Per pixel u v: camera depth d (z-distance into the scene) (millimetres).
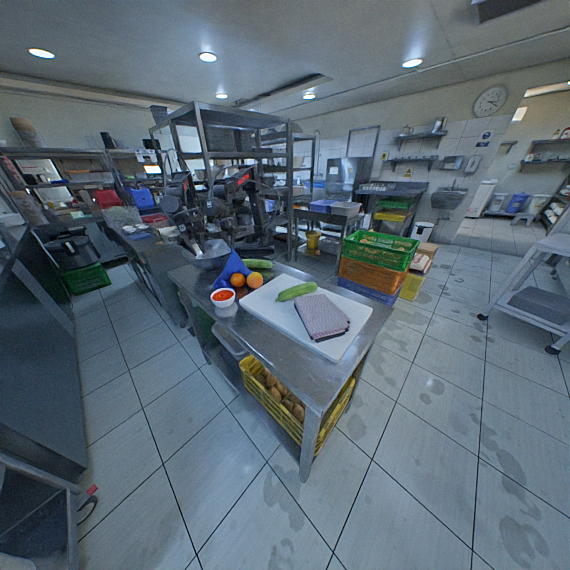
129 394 1332
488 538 778
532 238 3566
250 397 1074
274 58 2201
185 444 1078
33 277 1536
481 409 1178
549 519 813
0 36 1682
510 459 978
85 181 2712
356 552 760
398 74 2352
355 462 989
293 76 2668
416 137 3093
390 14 1385
